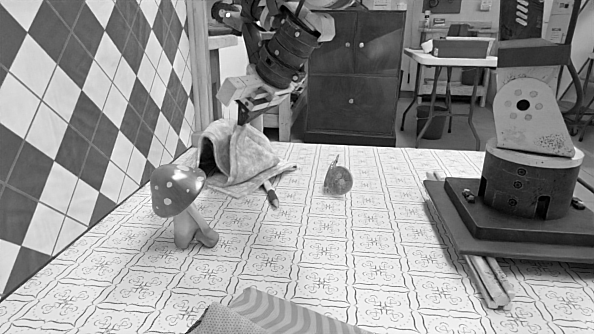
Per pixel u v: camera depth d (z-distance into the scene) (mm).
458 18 4896
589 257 380
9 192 350
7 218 349
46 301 349
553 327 328
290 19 495
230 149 583
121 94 522
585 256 382
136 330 318
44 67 384
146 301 351
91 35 453
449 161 722
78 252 423
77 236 446
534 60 388
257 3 517
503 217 424
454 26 3248
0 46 333
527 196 415
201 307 345
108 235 458
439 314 340
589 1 3660
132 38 542
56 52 399
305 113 4327
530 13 379
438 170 677
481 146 3239
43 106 385
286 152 759
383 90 2971
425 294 365
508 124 415
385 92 2973
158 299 354
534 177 407
